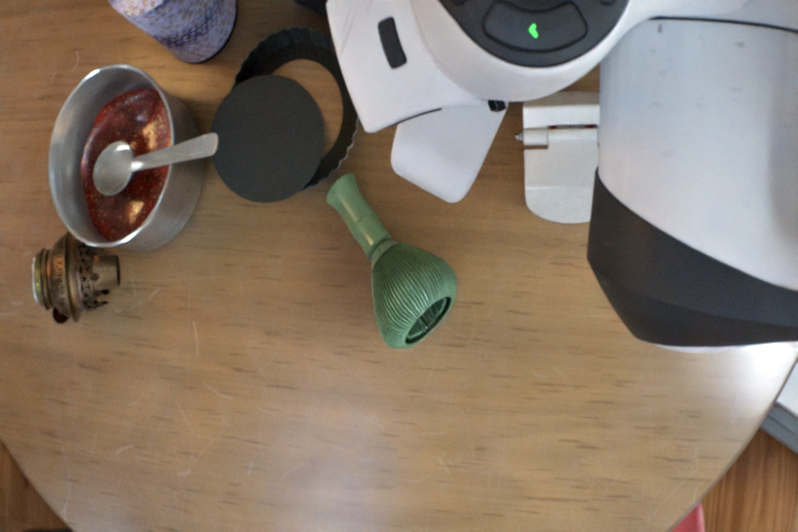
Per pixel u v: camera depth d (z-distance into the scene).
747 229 0.273
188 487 0.667
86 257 0.638
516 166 0.633
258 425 0.659
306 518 0.648
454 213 0.640
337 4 0.392
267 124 0.654
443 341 0.636
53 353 0.698
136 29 0.700
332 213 0.657
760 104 0.269
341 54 0.398
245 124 0.652
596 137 0.567
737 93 0.268
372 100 0.398
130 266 0.688
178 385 0.674
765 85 0.268
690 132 0.277
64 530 1.220
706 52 0.270
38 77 0.718
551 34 0.239
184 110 0.660
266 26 0.677
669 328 0.297
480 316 0.632
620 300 0.311
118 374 0.685
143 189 0.666
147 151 0.675
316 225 0.659
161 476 0.672
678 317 0.290
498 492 0.622
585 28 0.238
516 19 0.241
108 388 0.686
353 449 0.644
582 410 0.614
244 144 0.647
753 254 0.273
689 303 0.284
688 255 0.282
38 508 1.535
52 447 0.694
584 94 0.605
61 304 0.636
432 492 0.631
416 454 0.635
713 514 1.306
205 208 0.677
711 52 0.269
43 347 0.701
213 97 0.682
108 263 0.655
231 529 0.659
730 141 0.272
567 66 0.244
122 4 0.570
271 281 0.663
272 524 0.653
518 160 0.633
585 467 0.611
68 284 0.631
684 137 0.278
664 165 0.285
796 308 0.266
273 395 0.658
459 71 0.283
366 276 0.649
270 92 0.662
